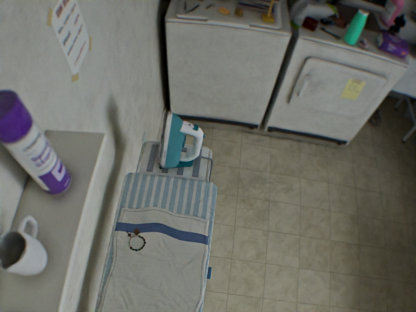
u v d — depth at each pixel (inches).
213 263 74.96
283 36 53.35
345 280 72.44
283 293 72.13
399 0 47.03
